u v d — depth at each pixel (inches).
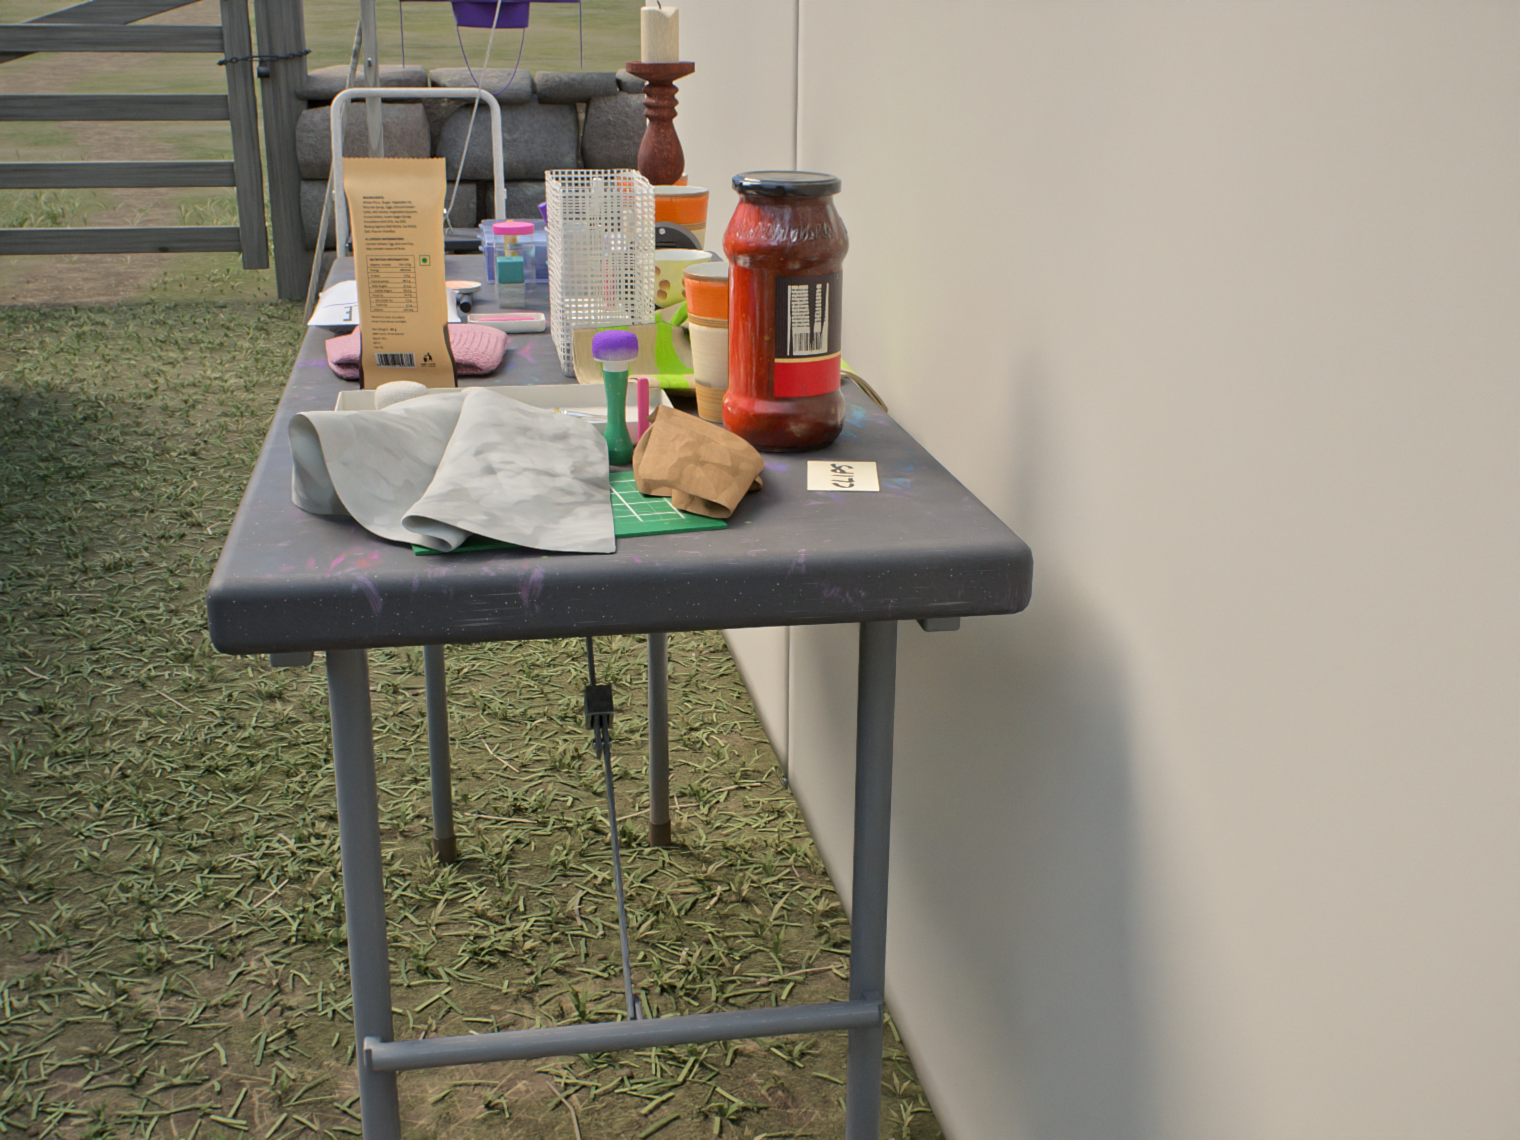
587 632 37.73
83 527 138.83
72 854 86.30
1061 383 42.82
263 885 83.47
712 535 39.32
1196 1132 36.95
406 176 51.20
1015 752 47.63
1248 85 31.88
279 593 36.23
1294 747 31.57
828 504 41.80
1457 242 25.61
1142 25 36.91
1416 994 27.85
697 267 50.01
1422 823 27.46
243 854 86.18
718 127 94.20
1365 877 29.30
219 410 177.97
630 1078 68.85
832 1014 45.90
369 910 43.52
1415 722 27.53
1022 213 45.17
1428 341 26.53
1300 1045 31.96
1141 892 39.02
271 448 46.53
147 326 222.15
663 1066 69.33
